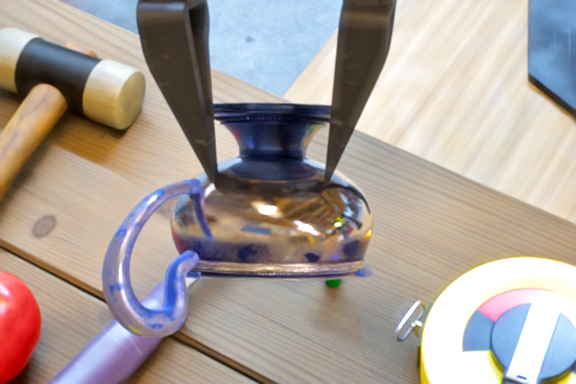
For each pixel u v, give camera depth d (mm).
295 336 784
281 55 2094
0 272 760
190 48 536
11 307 743
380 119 1061
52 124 867
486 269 769
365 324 786
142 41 535
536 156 1031
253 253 556
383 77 1088
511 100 1066
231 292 804
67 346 788
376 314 790
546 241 814
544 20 1103
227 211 557
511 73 1083
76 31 942
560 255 807
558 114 1054
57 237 836
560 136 1041
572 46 1084
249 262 558
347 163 858
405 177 849
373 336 781
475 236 819
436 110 1064
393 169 853
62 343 789
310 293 801
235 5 2165
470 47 1102
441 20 1122
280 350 779
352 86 535
